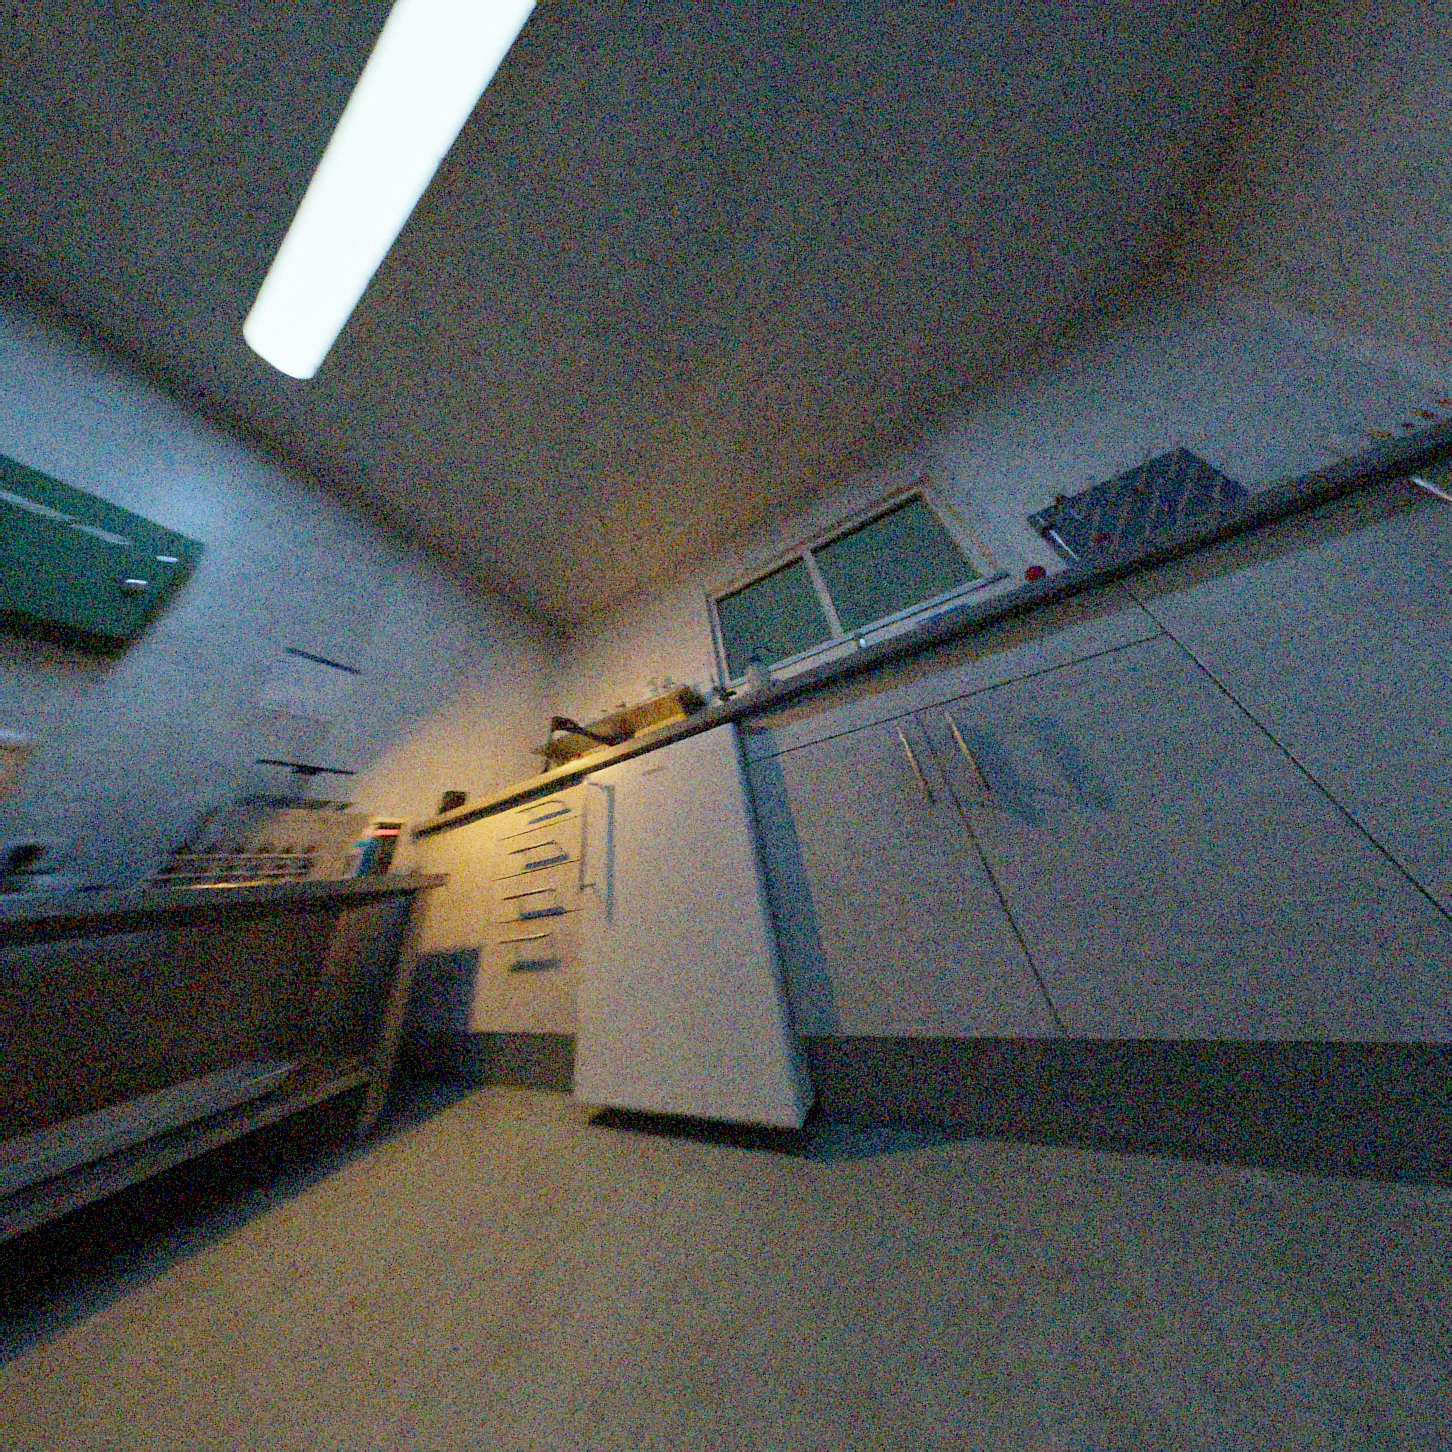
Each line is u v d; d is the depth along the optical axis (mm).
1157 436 1230
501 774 1911
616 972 755
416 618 1766
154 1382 379
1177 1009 425
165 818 974
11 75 818
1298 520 529
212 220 1015
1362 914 390
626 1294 383
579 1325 363
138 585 961
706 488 1933
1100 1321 299
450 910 1170
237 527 1288
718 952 668
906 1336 311
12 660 857
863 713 741
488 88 914
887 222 1213
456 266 1153
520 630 2363
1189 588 561
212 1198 668
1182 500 1093
